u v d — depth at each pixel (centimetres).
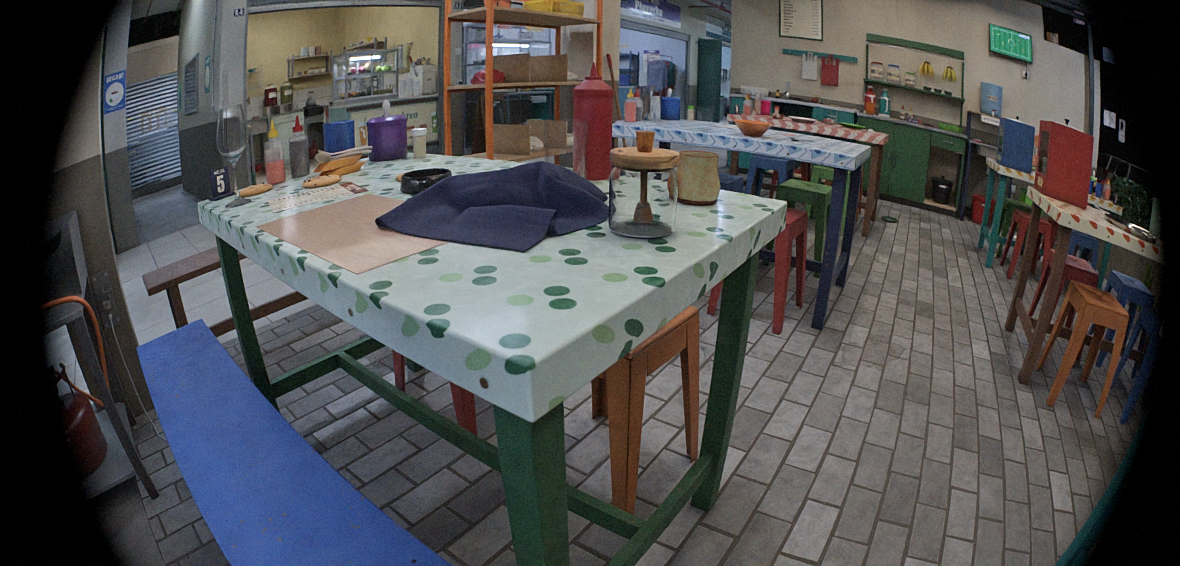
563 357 41.5
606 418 152.2
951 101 423.8
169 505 90.4
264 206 89.3
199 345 92.4
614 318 47.0
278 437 68.8
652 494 121.7
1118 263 251.9
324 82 745.5
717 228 72.9
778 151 189.8
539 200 77.2
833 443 137.1
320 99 749.8
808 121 345.5
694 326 117.2
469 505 115.6
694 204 85.3
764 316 218.3
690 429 127.2
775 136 218.0
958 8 378.2
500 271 55.7
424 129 134.7
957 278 267.1
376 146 133.9
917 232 363.2
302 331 194.4
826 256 194.8
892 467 123.8
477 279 53.5
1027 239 182.7
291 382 129.8
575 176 81.1
